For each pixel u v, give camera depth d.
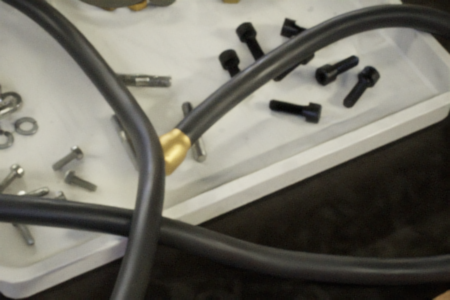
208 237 0.650
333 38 0.754
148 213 0.621
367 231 0.703
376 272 0.668
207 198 0.671
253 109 0.751
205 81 0.763
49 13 0.762
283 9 0.811
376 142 0.736
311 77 0.773
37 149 0.717
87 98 0.746
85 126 0.731
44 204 0.633
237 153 0.728
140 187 0.639
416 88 0.774
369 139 0.728
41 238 0.676
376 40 0.800
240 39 0.783
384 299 0.674
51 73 0.757
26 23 0.783
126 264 0.598
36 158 0.713
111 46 0.776
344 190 0.721
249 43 0.778
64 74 0.757
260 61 0.739
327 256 0.669
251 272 0.678
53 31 0.759
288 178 0.710
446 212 0.717
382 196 0.721
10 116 0.732
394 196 0.721
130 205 0.696
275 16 0.806
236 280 0.674
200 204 0.668
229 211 0.704
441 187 0.729
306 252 0.690
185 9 0.804
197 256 0.682
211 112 0.715
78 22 0.788
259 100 0.757
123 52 0.774
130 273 0.592
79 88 0.751
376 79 0.765
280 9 0.811
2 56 0.763
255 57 0.773
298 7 0.814
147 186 0.637
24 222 0.635
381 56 0.790
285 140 0.737
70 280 0.665
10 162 0.709
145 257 0.601
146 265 0.599
